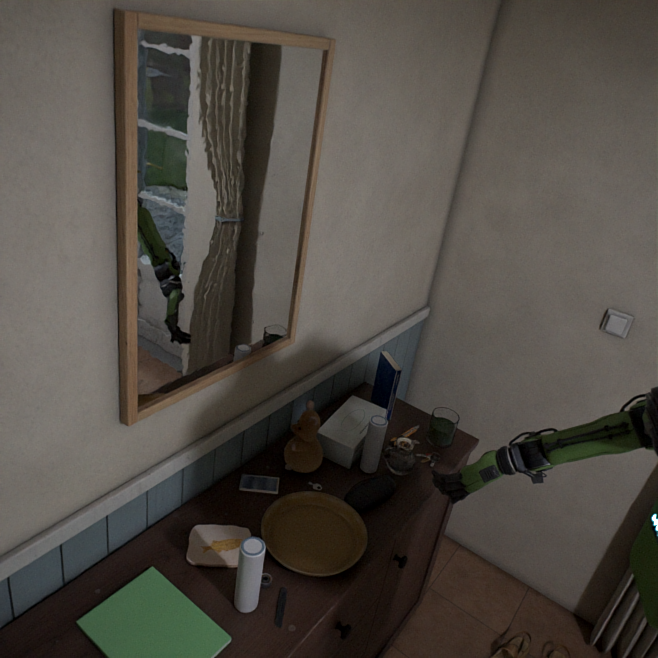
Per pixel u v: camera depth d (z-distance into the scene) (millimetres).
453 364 2217
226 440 1404
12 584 1038
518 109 1818
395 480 1546
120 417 1109
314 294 1517
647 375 1820
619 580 2072
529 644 2004
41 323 895
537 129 1802
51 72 767
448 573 2301
